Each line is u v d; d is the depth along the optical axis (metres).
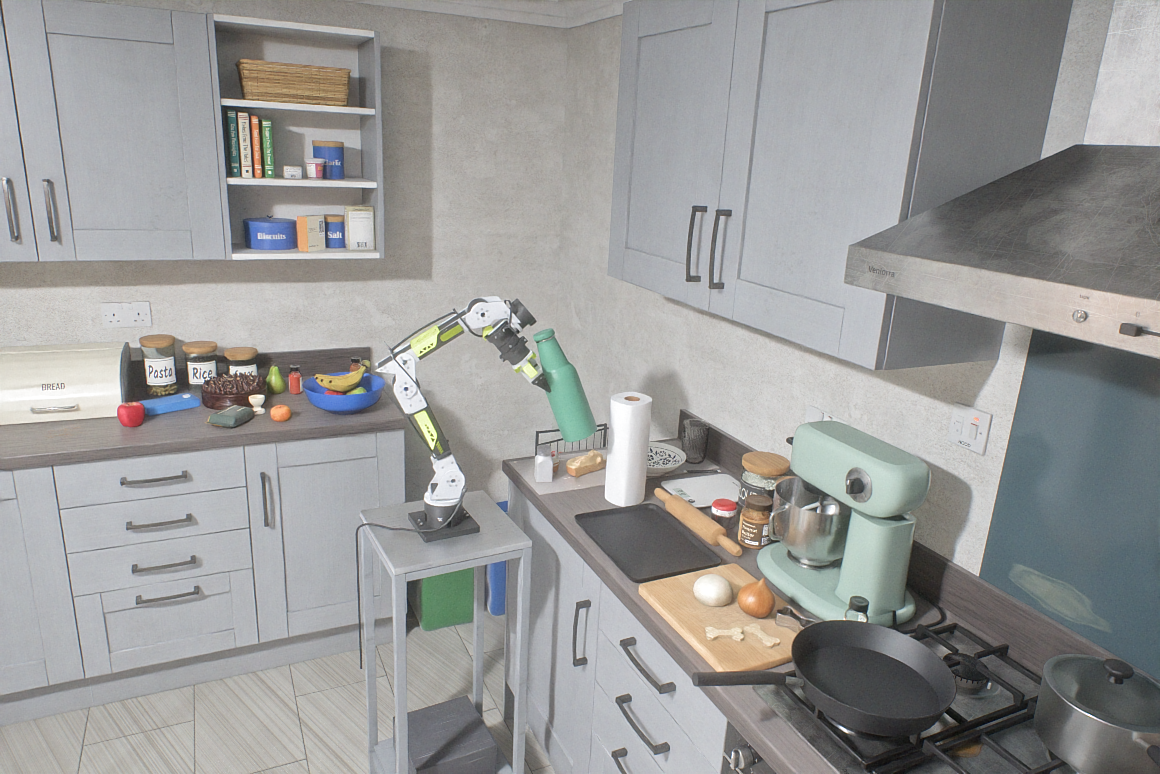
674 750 1.579
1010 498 1.522
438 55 2.931
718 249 1.782
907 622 1.612
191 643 2.564
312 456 2.560
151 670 2.595
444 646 2.948
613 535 1.904
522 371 1.851
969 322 1.462
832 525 1.644
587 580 1.896
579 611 1.981
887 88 1.316
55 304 2.636
